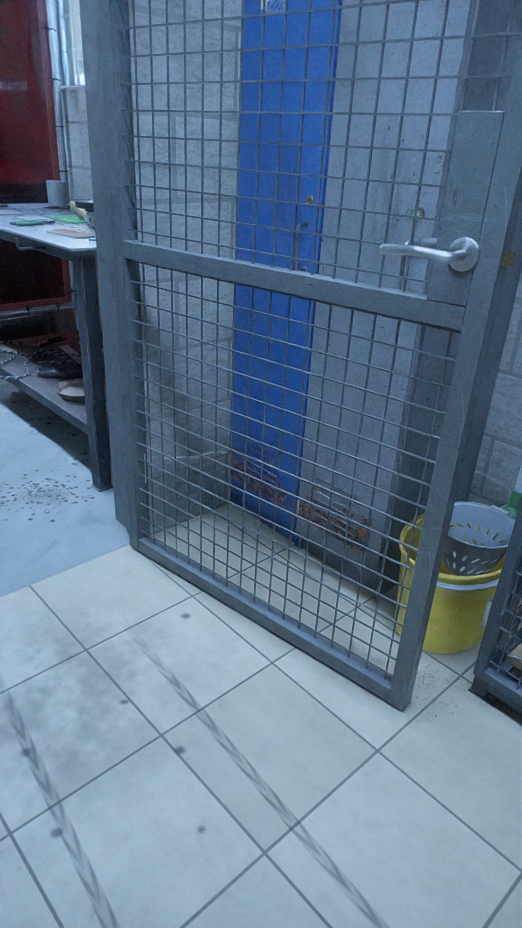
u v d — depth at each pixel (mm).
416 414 1546
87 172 3097
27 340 3031
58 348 2941
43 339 3059
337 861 1114
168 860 1102
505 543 1634
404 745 1340
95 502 2172
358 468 1665
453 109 1211
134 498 1831
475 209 956
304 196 1543
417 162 1296
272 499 1980
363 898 1059
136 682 1460
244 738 1336
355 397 1602
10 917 1010
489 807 1221
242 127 1632
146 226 1594
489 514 1692
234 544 1984
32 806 1178
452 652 1589
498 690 1391
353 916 1035
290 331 1711
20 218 2324
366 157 1382
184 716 1380
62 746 1297
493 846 1153
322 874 1093
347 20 1324
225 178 1701
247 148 1639
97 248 1681
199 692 1442
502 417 1805
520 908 1059
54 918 1012
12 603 1685
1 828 1138
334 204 1482
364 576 1808
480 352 1025
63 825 1149
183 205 1645
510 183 913
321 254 1554
